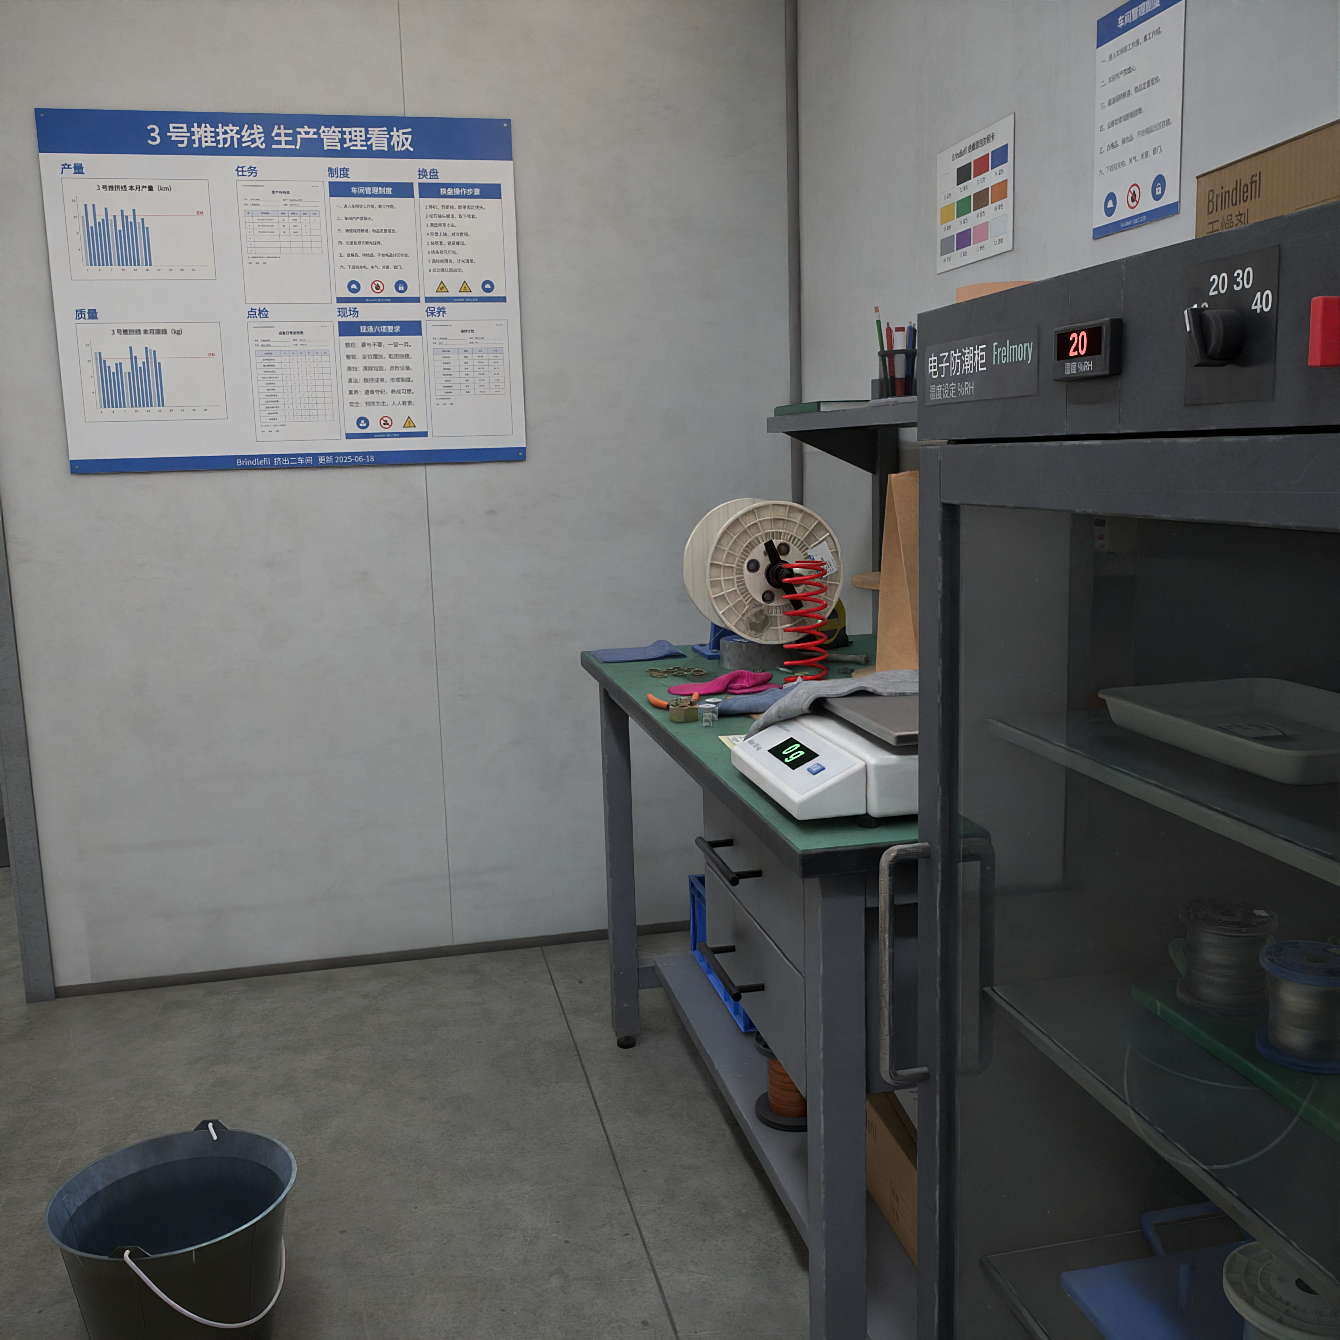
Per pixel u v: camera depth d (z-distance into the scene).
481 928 3.245
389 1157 2.309
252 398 2.934
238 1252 1.709
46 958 3.018
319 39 2.859
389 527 3.050
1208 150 1.626
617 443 3.135
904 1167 1.661
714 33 3.038
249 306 2.903
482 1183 2.218
